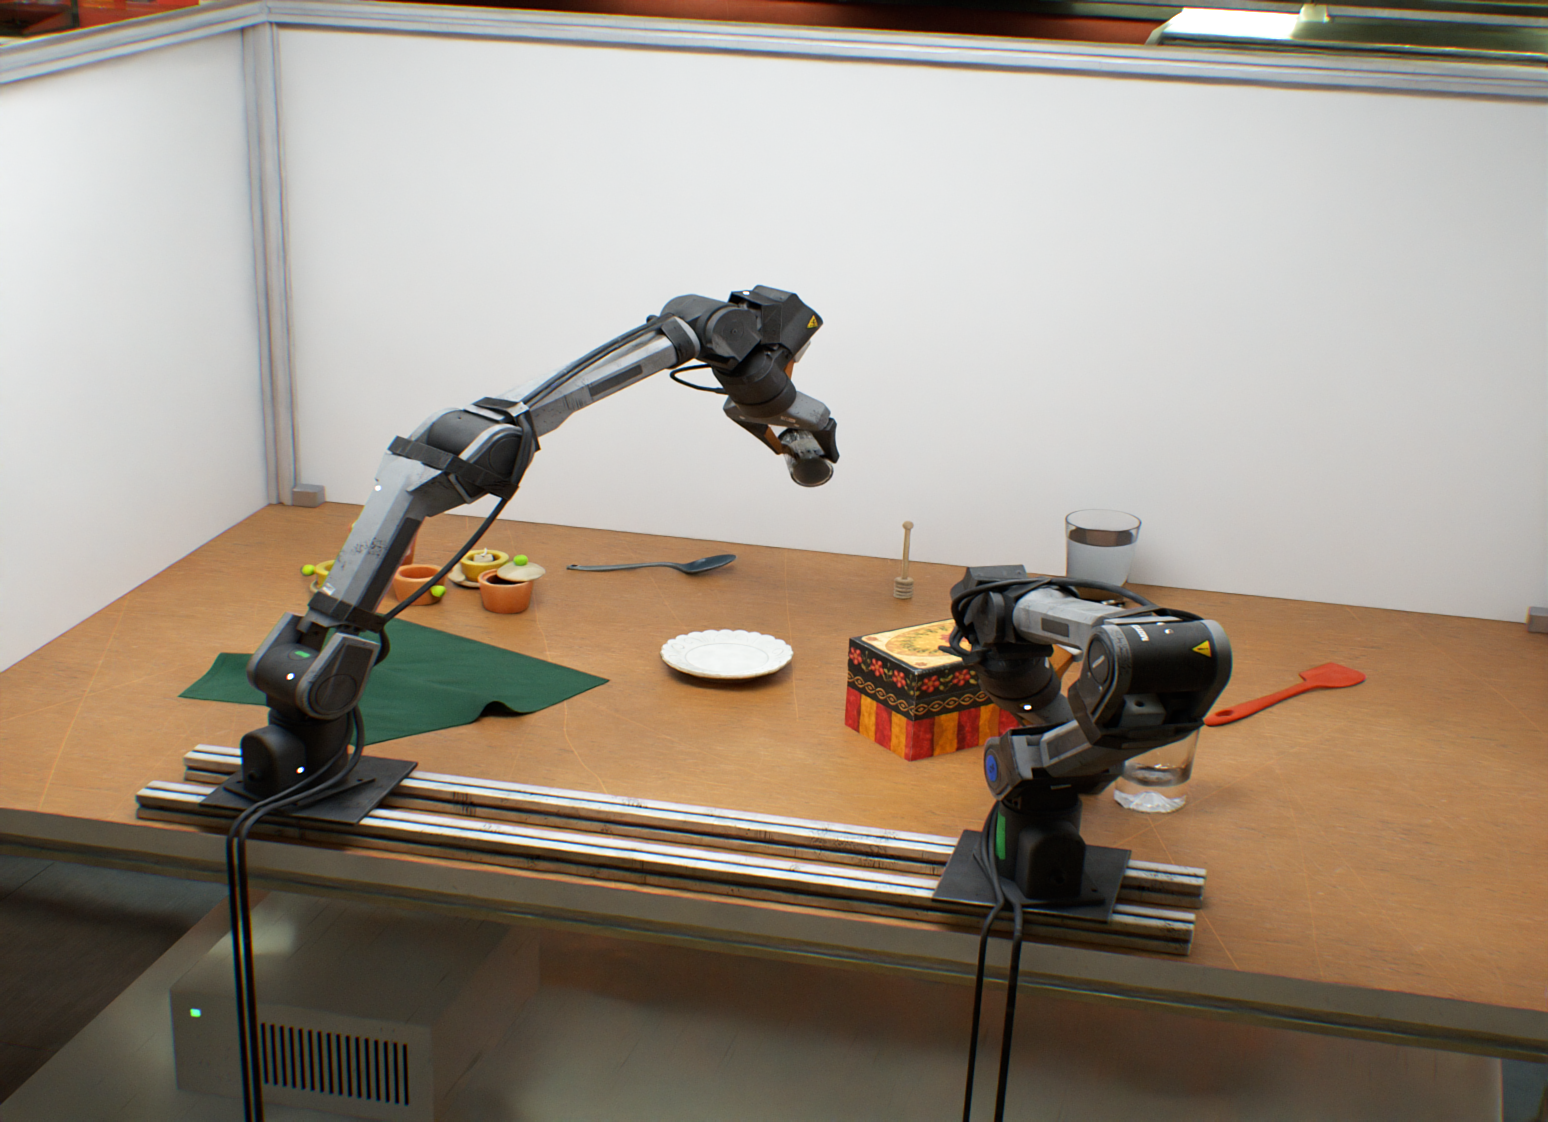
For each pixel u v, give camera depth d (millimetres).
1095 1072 2680
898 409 2770
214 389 2795
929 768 2285
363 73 2742
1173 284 2633
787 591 2737
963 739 2324
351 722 2115
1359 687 2511
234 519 2898
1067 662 2094
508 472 2117
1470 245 2542
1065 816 1960
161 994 2782
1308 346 2629
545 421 2148
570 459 2894
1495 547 2678
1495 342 2580
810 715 2398
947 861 2070
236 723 2338
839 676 2498
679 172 2707
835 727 2372
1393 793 2262
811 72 2623
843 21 6040
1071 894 1965
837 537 2858
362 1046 2509
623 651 2547
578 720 2370
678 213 2728
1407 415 2637
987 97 2591
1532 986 1919
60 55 2323
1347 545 2717
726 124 2670
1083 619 1794
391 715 2365
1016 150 2609
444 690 2405
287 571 2752
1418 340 2598
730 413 2422
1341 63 2463
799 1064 2678
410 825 2078
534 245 2785
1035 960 1971
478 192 2772
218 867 2145
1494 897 2065
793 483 2840
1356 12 5293
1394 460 2662
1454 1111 2625
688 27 2602
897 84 2607
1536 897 2067
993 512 2798
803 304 2321
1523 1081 3055
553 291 2804
